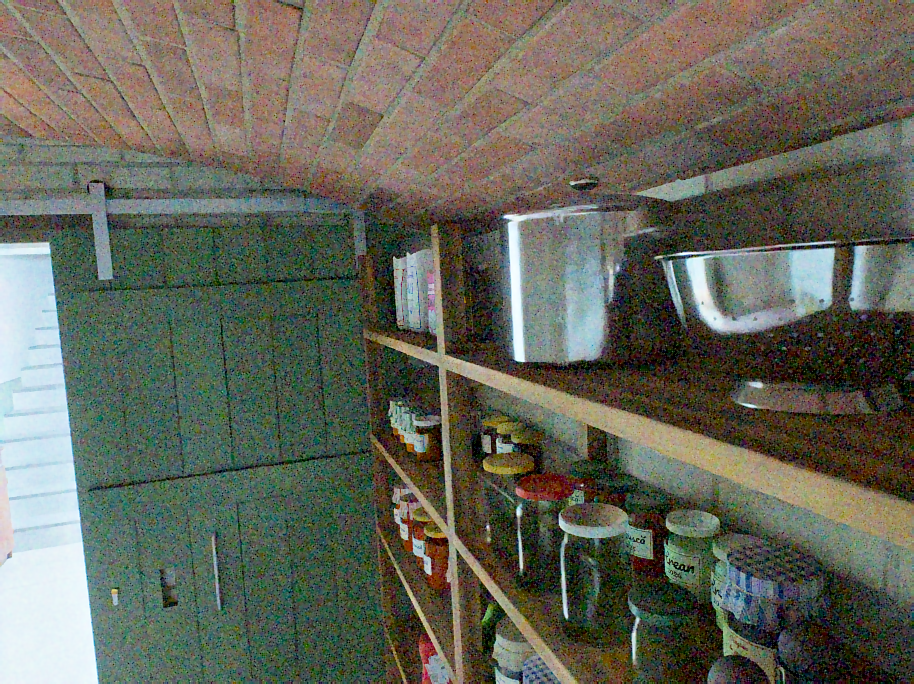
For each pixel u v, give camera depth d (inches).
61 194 66.37
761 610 20.93
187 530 70.92
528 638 28.54
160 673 70.99
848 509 12.02
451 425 38.68
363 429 76.81
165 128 52.79
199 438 70.69
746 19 20.00
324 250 73.85
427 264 56.48
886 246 14.77
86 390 66.68
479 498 45.56
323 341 74.51
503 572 33.69
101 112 50.65
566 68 26.47
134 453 68.61
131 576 69.33
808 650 18.36
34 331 248.07
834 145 25.02
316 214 75.25
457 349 38.48
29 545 182.02
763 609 20.89
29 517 190.20
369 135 43.25
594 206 27.22
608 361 27.97
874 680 23.35
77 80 42.58
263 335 72.23
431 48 28.08
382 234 75.98
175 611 71.08
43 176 65.80
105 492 67.29
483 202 52.18
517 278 29.90
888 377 16.91
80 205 65.71
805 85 22.45
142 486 68.45
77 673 119.88
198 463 70.84
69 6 31.27
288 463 73.47
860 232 24.27
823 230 25.75
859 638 25.66
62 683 116.96
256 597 73.93
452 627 48.06
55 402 226.17
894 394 17.79
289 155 54.57
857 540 25.36
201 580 71.77
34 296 251.23
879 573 24.55
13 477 197.12
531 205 29.43
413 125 38.87
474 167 43.63
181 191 70.26
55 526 183.79
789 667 18.84
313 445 74.94
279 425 73.50
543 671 33.56
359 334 75.87
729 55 22.27
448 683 55.92
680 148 30.40
